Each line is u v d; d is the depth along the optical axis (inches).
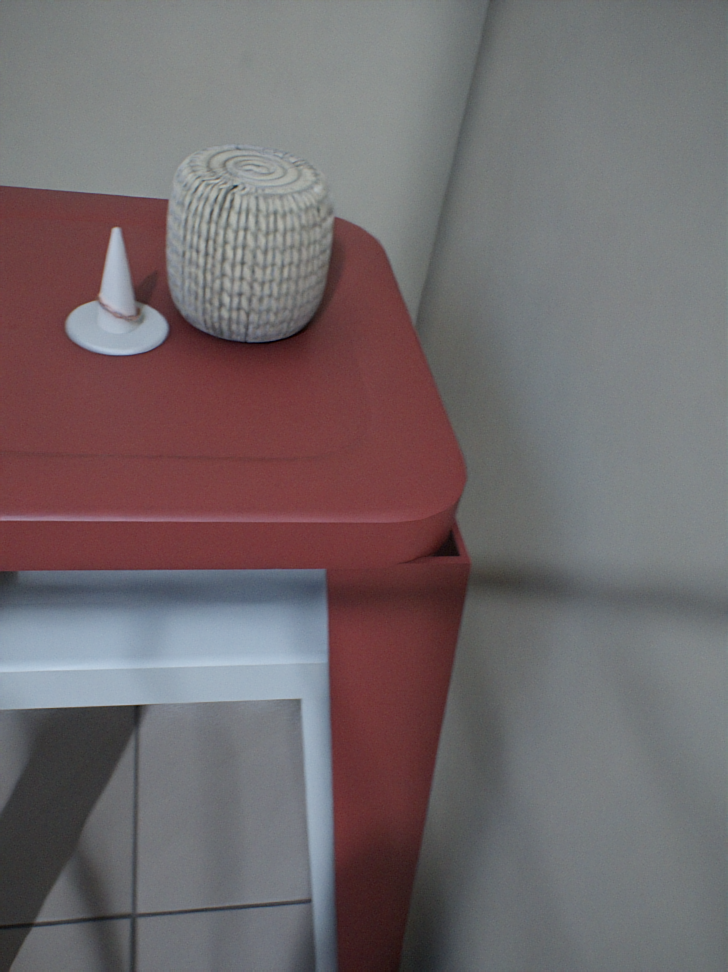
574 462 17.20
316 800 19.05
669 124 14.19
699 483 13.32
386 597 15.46
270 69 22.06
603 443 16.12
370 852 20.04
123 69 21.55
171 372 16.23
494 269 21.26
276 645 16.32
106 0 20.55
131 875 30.01
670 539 14.03
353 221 25.00
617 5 15.81
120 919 28.92
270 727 35.02
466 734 22.74
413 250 25.87
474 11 21.92
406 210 25.03
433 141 23.87
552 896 17.90
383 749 17.93
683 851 13.60
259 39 21.58
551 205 18.30
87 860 30.14
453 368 24.01
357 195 24.53
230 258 15.76
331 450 15.30
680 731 13.71
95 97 21.86
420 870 26.33
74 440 14.47
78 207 20.11
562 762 17.54
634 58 15.24
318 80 22.41
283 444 15.22
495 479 21.05
